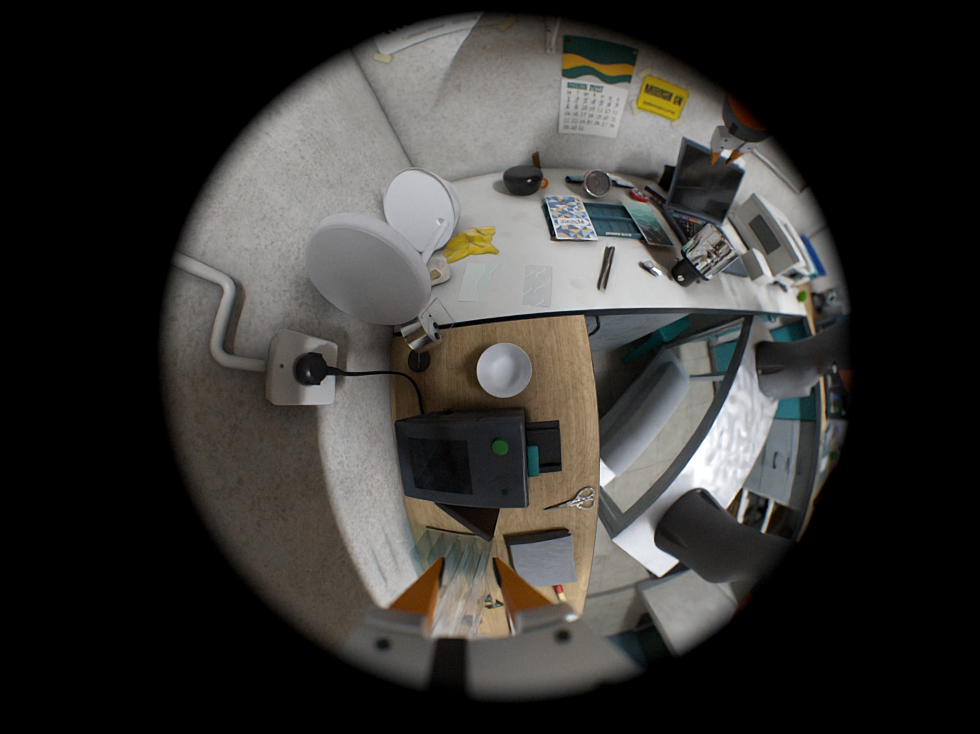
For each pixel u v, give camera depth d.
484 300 0.340
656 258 0.317
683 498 0.269
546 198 0.361
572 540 0.221
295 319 0.140
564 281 0.329
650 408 0.828
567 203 0.351
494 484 0.168
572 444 0.276
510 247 0.358
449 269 0.341
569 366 0.300
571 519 0.247
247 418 0.070
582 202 0.349
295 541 0.065
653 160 0.297
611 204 0.340
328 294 0.176
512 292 0.337
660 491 0.306
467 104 0.199
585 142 0.304
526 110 0.224
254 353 0.087
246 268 0.066
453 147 0.324
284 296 0.121
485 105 0.207
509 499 0.163
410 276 0.174
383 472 0.262
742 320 0.392
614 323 0.519
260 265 0.082
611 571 0.785
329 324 0.197
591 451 0.269
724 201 0.217
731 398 0.303
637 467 0.979
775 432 0.356
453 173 0.418
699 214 0.292
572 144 0.319
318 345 0.151
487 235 0.366
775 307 0.231
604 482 0.870
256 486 0.057
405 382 0.330
